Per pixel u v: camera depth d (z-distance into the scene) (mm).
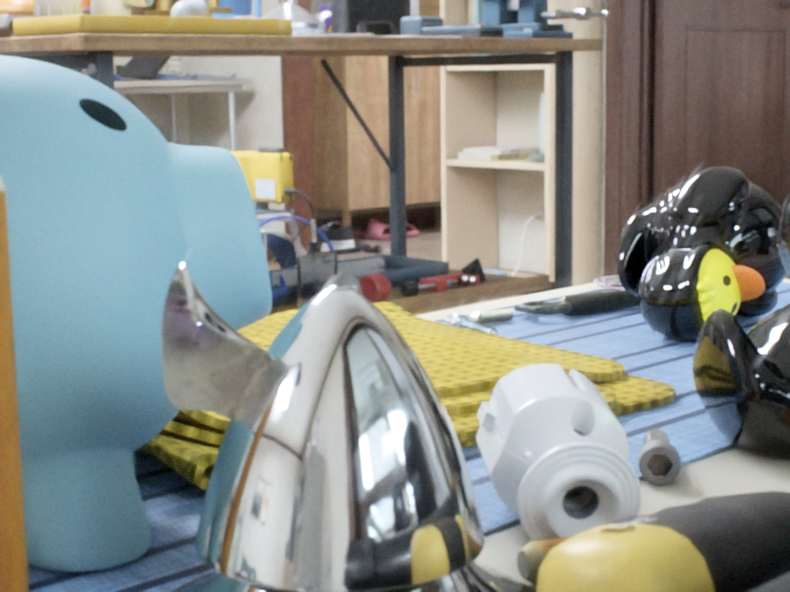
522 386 366
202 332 279
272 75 5422
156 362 327
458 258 4548
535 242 4579
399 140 3175
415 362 289
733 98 4616
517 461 352
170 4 2677
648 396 489
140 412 330
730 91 4598
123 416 326
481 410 376
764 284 592
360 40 2366
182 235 337
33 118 320
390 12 2839
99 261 313
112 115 336
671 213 629
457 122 4483
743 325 638
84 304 311
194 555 343
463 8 4452
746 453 430
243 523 276
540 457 333
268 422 278
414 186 6282
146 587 321
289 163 3332
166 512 377
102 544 329
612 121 4290
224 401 288
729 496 293
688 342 600
